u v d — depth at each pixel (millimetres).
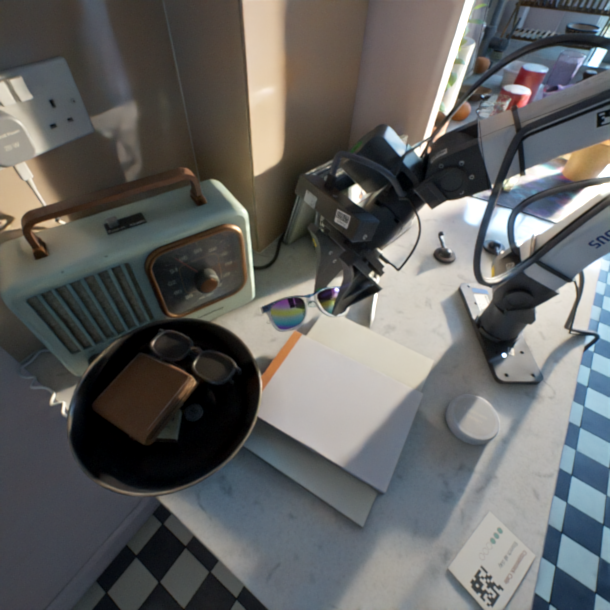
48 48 391
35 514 734
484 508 418
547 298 470
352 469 430
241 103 496
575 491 1240
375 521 409
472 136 407
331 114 682
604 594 1060
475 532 401
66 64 404
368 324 594
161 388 433
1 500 642
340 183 611
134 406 424
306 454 450
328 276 543
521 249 482
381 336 569
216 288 536
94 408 443
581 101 310
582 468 1289
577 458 1312
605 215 382
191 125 586
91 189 505
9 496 653
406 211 451
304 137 642
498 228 766
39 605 906
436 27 583
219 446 436
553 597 1055
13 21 359
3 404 555
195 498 423
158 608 1031
